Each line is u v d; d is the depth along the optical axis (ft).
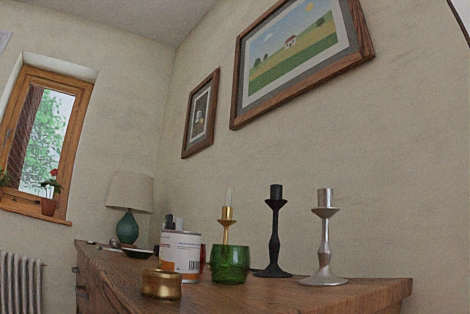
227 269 2.216
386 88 1.867
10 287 3.298
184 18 5.992
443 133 1.429
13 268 3.624
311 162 2.381
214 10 5.406
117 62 6.042
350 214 1.929
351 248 1.842
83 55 5.561
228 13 4.717
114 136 5.680
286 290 1.251
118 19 5.891
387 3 1.923
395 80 1.806
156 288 0.860
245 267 2.780
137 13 5.753
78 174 5.054
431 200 1.422
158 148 6.192
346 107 2.173
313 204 2.254
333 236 2.006
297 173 2.494
